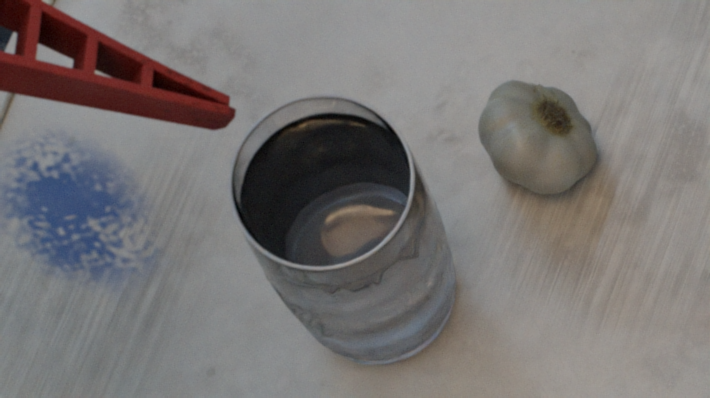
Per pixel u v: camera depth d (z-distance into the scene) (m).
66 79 0.343
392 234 0.577
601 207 0.724
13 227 0.724
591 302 0.716
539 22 0.742
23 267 0.720
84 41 0.348
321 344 0.712
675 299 0.716
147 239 0.722
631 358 0.711
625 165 0.728
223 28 0.742
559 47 0.740
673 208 0.724
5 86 0.348
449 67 0.738
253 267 0.720
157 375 0.710
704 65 0.738
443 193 0.726
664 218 0.723
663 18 0.743
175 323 0.715
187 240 0.722
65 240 0.722
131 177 0.728
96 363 0.711
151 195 0.726
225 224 0.724
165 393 0.708
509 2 0.744
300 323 0.714
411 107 0.734
